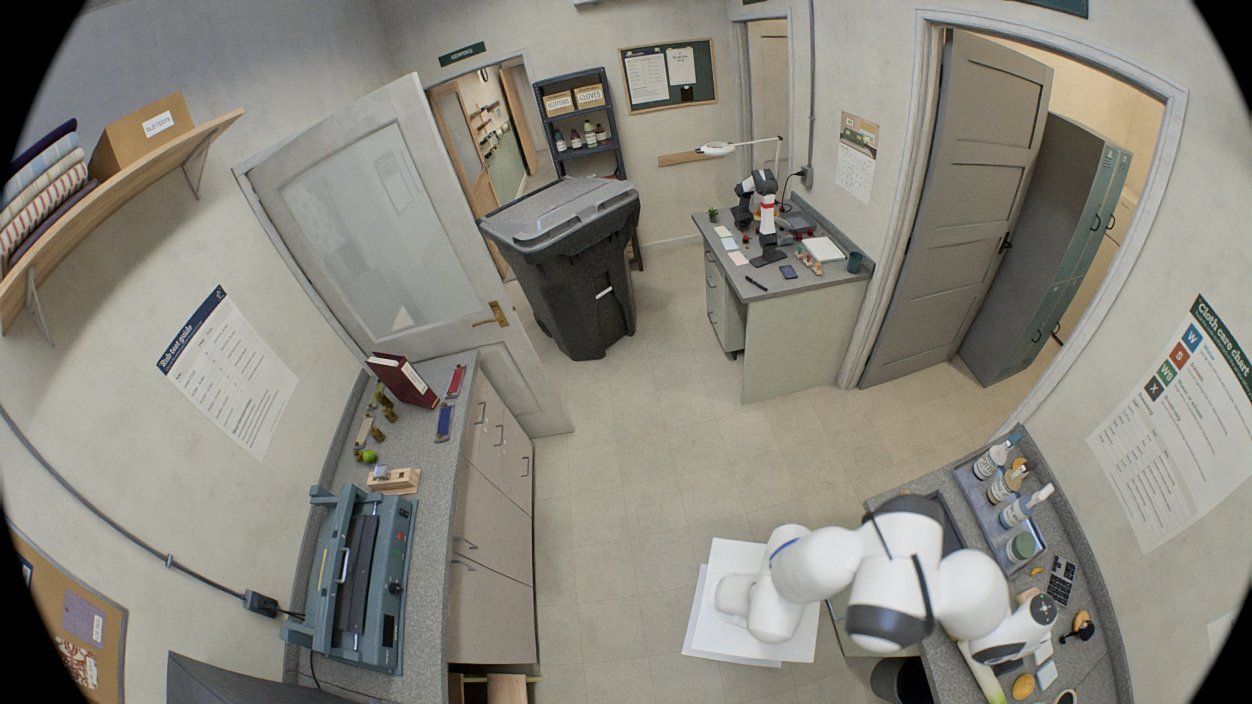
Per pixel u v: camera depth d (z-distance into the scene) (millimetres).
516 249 1892
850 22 1071
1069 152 867
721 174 3130
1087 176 811
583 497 1967
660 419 2257
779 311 1710
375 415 1404
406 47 1910
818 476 1818
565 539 1805
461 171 2897
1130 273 370
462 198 1201
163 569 335
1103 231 1003
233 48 598
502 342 1706
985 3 463
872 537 392
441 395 1427
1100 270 1385
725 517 1767
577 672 1310
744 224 2001
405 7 1678
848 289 1670
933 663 524
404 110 919
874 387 2129
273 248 1047
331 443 1244
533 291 2320
